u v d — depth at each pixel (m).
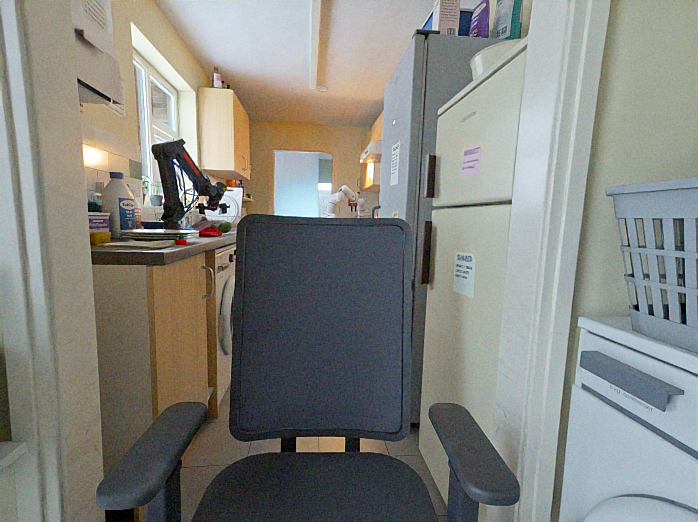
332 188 5.208
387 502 0.714
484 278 0.942
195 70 3.095
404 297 0.885
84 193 0.638
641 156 0.645
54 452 0.590
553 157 0.622
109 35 1.260
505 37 1.548
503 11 1.565
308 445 1.553
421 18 2.386
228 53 2.973
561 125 0.610
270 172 5.066
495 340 0.885
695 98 0.641
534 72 0.670
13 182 0.526
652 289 0.518
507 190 0.841
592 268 0.664
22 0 0.511
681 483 0.478
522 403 0.691
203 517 0.664
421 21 2.421
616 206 0.562
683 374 0.472
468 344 1.031
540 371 0.669
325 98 3.986
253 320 0.880
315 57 2.843
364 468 0.802
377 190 4.998
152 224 1.792
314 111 4.477
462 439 0.620
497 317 0.876
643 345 0.524
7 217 0.530
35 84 0.528
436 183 1.305
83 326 0.640
